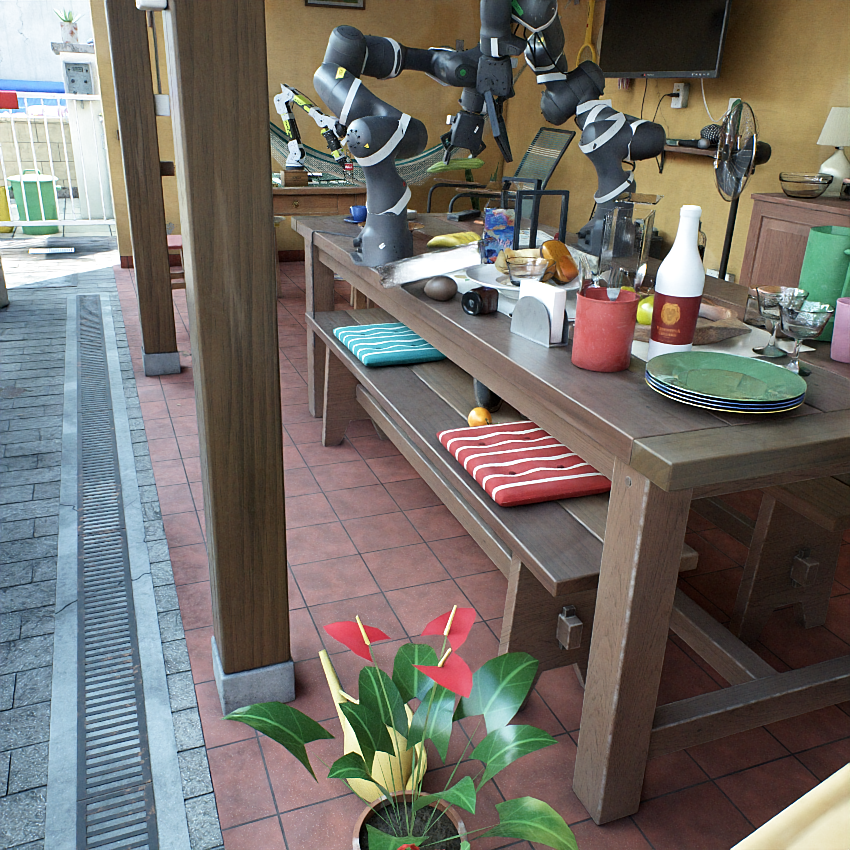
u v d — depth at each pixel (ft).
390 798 3.853
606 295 4.965
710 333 5.305
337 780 5.097
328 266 9.463
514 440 6.081
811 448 3.925
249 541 5.155
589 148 7.807
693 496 4.272
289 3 17.854
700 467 3.703
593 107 8.355
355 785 4.985
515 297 6.371
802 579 6.271
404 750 4.790
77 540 7.619
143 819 4.787
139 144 10.768
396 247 7.347
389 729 4.809
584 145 7.825
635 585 4.212
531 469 5.632
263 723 4.044
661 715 4.924
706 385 4.388
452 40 19.408
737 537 6.875
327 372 9.441
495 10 7.373
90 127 23.916
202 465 5.183
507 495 5.298
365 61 7.728
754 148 11.322
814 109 11.982
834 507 5.512
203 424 4.821
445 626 3.980
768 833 1.264
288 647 5.569
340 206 13.652
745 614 6.349
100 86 17.132
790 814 1.299
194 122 4.159
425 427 6.585
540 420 5.125
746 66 13.093
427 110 19.794
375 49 7.769
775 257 11.076
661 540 4.160
